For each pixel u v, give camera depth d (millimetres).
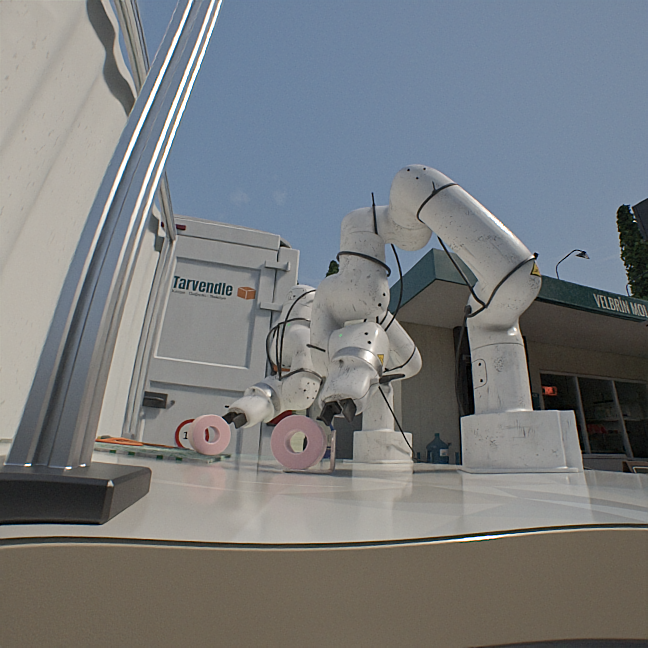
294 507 143
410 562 92
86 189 552
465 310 516
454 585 92
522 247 419
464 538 98
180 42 187
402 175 494
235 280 2386
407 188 484
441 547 95
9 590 68
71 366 116
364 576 87
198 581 77
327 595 83
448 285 3646
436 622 88
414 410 4293
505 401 439
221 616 76
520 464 388
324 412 438
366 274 541
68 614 69
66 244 513
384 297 541
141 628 71
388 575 89
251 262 2455
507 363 456
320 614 81
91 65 506
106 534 77
